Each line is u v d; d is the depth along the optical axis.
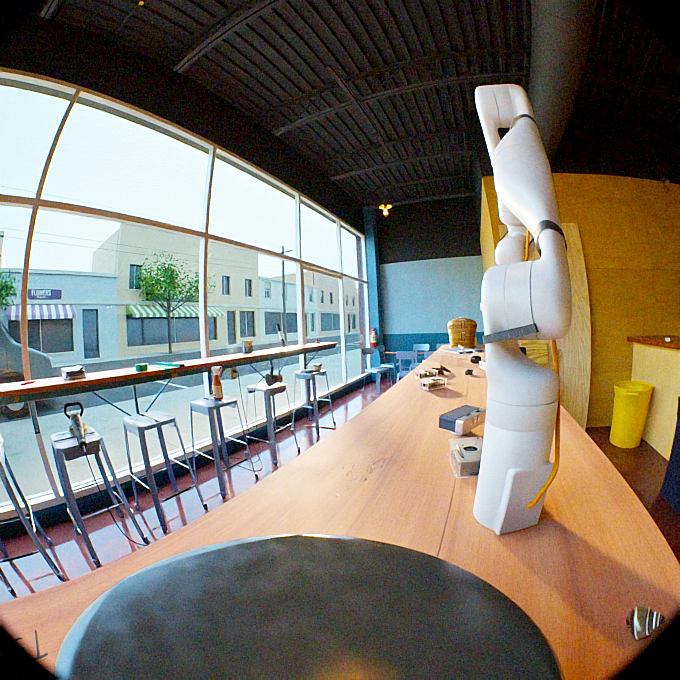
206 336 2.589
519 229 0.511
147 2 0.809
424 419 0.721
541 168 0.266
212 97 2.349
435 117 3.068
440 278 6.022
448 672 0.059
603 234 2.180
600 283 2.263
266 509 0.354
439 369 1.329
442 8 1.243
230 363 2.458
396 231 6.425
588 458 0.349
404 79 2.349
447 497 0.357
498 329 0.280
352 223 5.842
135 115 1.659
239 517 0.329
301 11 1.393
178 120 2.036
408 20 1.456
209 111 2.359
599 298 2.282
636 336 2.004
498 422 0.275
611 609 0.072
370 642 0.090
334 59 2.066
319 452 0.559
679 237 1.542
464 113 2.872
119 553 1.017
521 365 0.270
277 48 1.862
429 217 6.037
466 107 2.738
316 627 0.103
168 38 1.338
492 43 1.536
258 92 2.535
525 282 0.247
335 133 3.575
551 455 0.404
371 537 0.289
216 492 1.957
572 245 2.377
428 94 2.605
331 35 1.713
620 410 1.767
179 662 0.059
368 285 6.507
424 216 6.089
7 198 0.828
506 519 0.248
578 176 2.236
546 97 1.356
